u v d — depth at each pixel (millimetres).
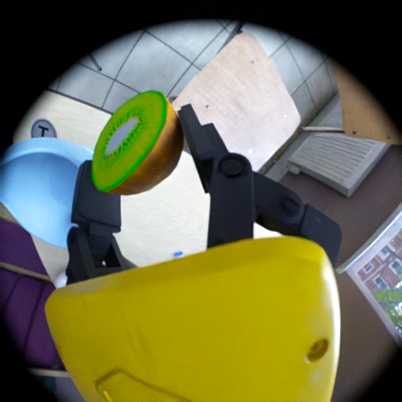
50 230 95
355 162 363
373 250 376
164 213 183
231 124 319
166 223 196
